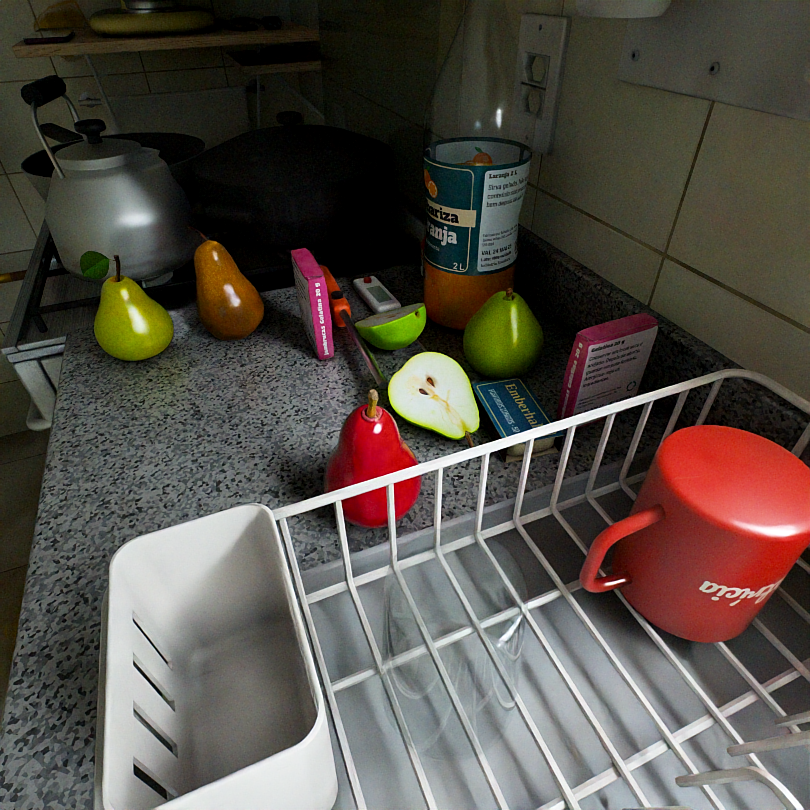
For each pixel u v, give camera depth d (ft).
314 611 1.096
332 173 2.131
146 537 0.767
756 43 1.112
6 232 4.701
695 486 0.843
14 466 5.448
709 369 1.401
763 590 0.862
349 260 2.586
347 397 1.657
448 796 0.846
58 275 2.504
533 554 1.194
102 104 4.293
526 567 1.168
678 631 0.962
